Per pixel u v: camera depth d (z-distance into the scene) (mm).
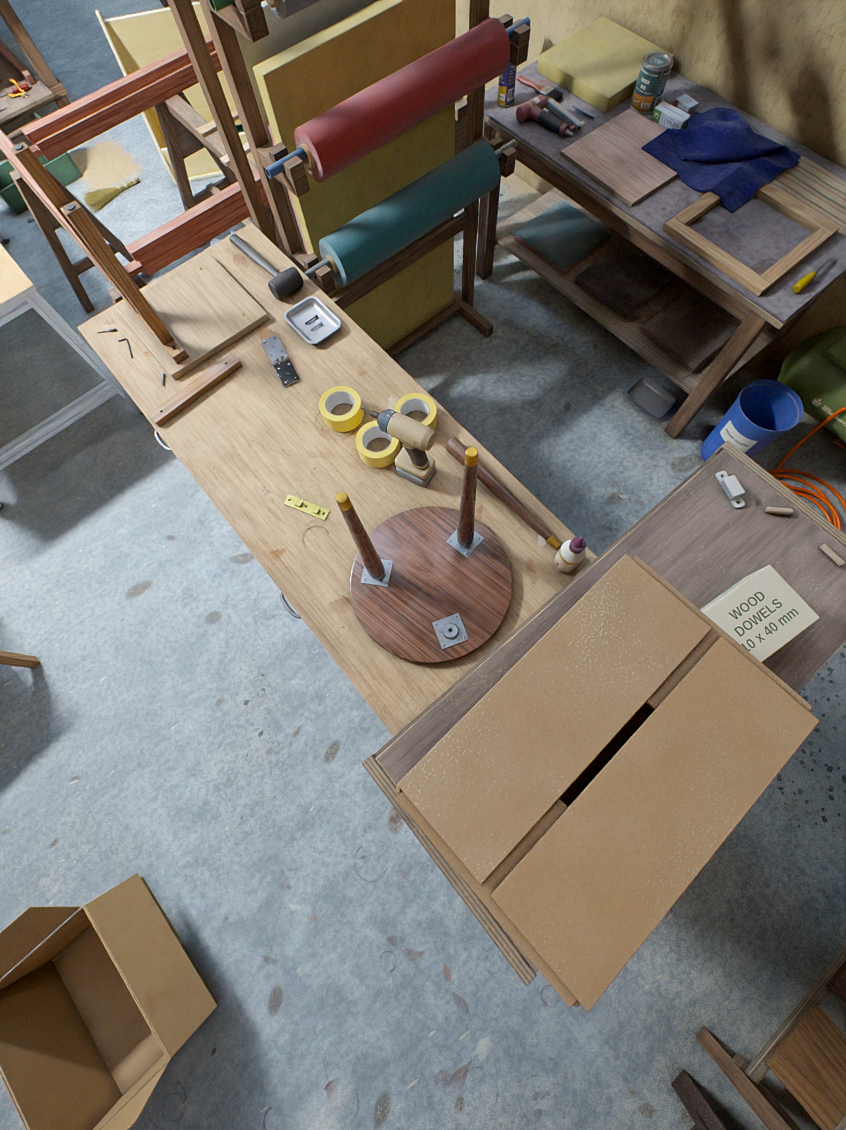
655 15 1860
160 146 2765
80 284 2500
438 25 1462
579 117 1846
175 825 1812
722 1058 1436
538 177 2725
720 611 537
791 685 557
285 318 1454
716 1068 1536
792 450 2129
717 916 1663
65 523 2227
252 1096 1554
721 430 2033
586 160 1749
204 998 1519
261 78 1281
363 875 1739
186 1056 1593
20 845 1809
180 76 2166
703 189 1685
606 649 420
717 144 1701
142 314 1283
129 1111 1262
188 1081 1572
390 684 1126
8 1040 1419
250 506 1284
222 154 2064
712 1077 1529
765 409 2025
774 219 1647
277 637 2024
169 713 1942
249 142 1351
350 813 1804
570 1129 1502
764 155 1728
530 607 1172
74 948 1694
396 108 1334
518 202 2774
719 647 418
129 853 1788
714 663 414
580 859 371
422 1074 1557
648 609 430
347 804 1814
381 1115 1529
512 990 1618
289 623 2041
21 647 2049
